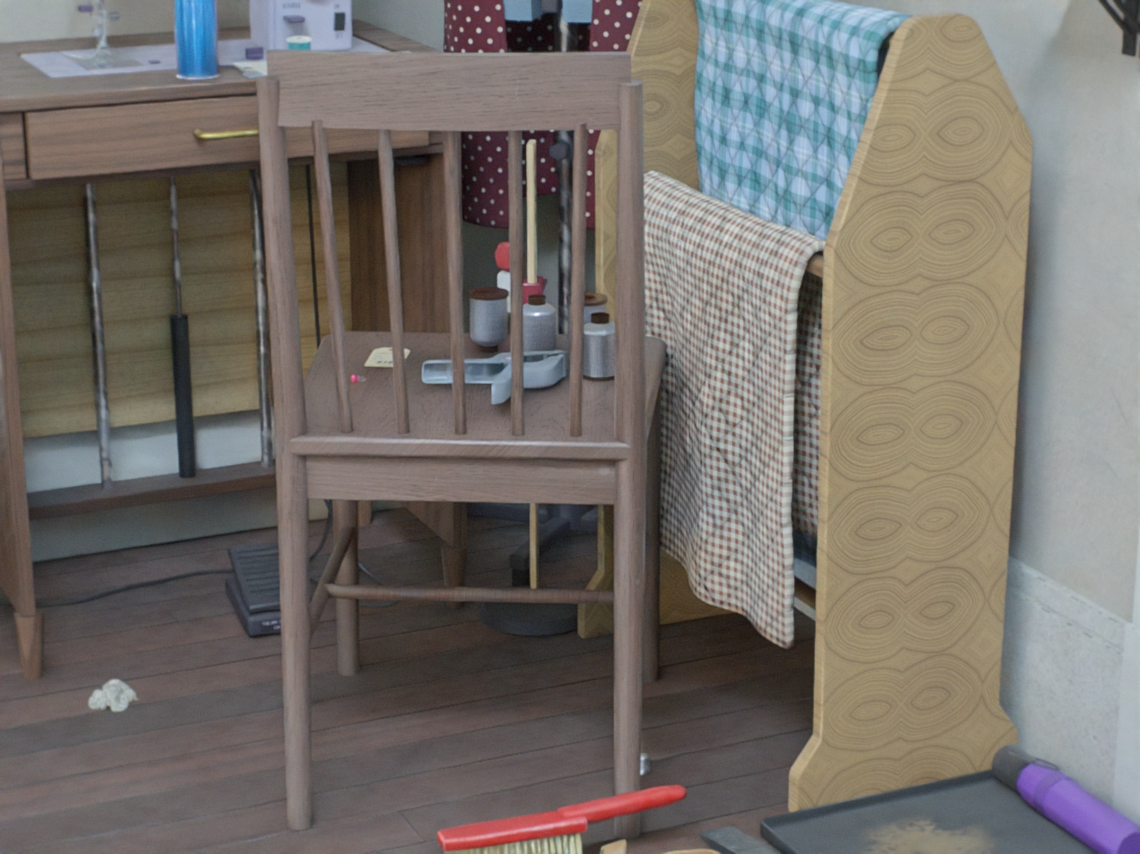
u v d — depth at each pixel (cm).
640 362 260.1
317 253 359.0
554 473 265.9
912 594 277.1
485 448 264.4
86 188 338.4
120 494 349.6
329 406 276.1
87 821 278.2
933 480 273.9
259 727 302.5
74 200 341.8
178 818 278.9
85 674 318.2
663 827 276.7
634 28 309.2
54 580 350.5
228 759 293.8
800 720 304.3
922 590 277.5
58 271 343.6
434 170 325.0
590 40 330.8
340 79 248.9
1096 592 277.4
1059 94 271.8
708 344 286.8
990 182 266.1
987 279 269.4
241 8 349.5
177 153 303.2
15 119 295.5
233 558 337.7
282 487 267.1
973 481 276.3
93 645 327.6
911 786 282.4
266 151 252.4
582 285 257.1
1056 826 275.8
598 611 329.0
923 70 258.6
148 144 301.4
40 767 291.7
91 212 339.4
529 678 316.8
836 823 276.6
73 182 300.6
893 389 268.2
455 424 265.6
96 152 298.9
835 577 271.9
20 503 308.8
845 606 273.6
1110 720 274.6
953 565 278.4
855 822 276.8
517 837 263.0
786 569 278.9
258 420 365.9
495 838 262.2
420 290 335.7
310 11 322.6
